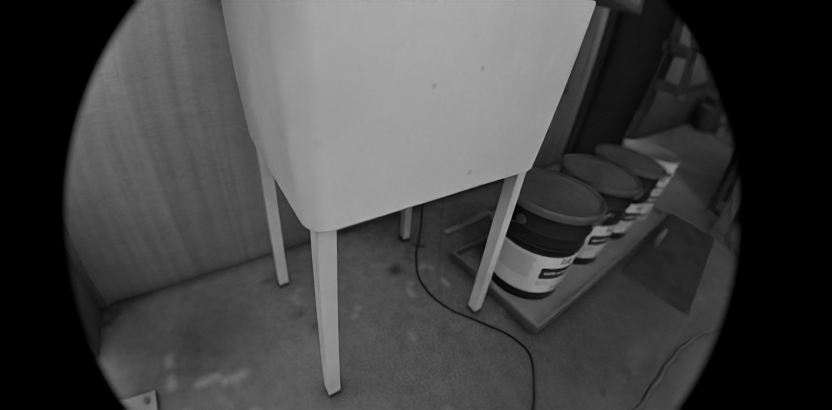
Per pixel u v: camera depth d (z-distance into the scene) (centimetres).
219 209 89.4
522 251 90.4
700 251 131.9
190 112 71.6
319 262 45.0
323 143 32.9
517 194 69.7
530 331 89.9
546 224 81.8
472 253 117.4
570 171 103.2
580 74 165.0
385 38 29.9
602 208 83.3
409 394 72.4
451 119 42.0
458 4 32.0
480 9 34.0
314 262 47.2
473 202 152.3
